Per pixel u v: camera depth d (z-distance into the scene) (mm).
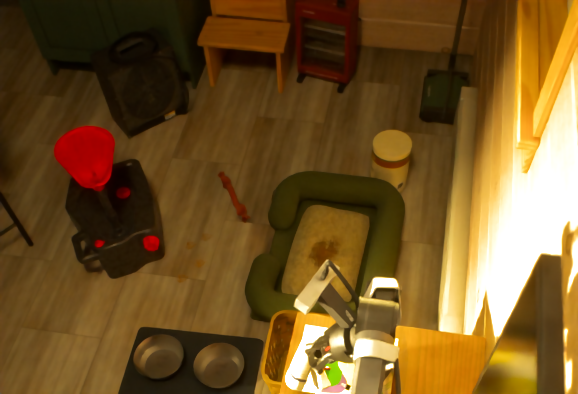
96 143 1988
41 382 2013
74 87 2726
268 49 2490
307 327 1363
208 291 2176
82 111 2648
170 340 2030
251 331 2091
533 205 1163
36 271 2234
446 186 2395
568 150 975
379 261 2047
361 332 822
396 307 828
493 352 711
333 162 2470
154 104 2511
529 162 1235
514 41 1664
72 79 2752
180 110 2603
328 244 2163
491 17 2274
